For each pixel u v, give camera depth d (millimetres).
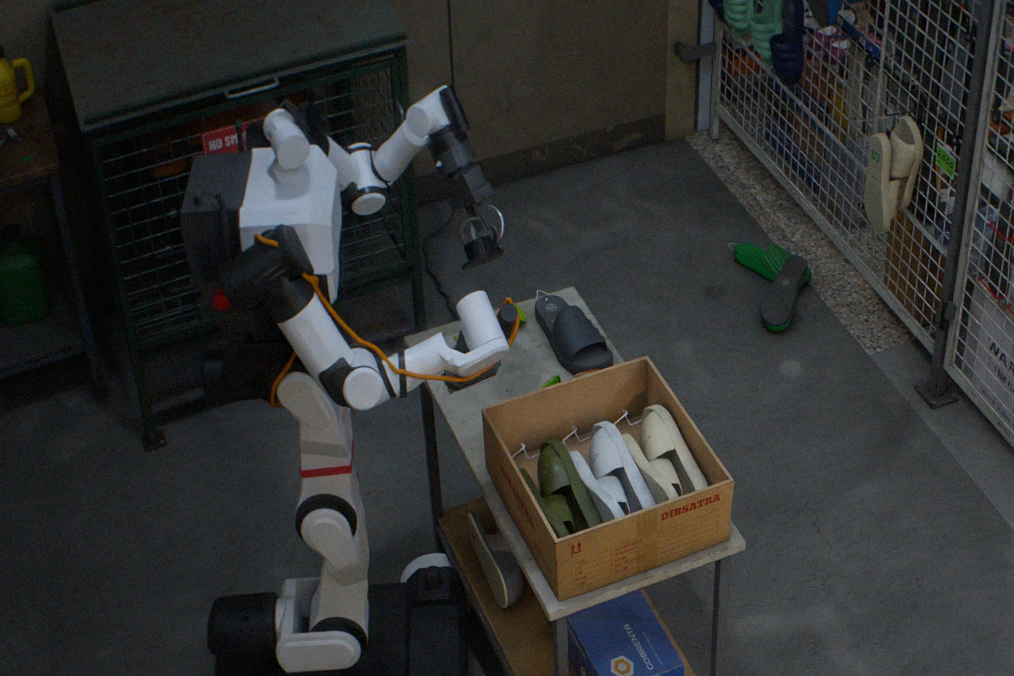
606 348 3679
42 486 4383
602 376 3435
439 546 4098
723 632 3497
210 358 3178
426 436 3866
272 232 2812
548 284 5186
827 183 5563
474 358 3011
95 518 4311
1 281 4423
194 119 3989
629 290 5191
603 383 3448
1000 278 4438
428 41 5093
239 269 2798
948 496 4618
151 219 4100
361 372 2930
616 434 3346
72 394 4669
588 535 3096
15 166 4115
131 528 4295
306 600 3784
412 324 4999
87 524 4293
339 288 4602
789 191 5421
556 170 5662
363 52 4143
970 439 4798
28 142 4203
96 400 4657
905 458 4718
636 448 3363
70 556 4203
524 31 5259
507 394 3592
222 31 4205
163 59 4087
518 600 3862
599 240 5376
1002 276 4450
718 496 3222
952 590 4360
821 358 5014
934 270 5026
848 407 4859
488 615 3822
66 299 4640
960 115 4462
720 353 4996
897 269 5124
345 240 5152
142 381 4392
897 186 4638
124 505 4355
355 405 2951
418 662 3792
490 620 3811
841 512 4540
